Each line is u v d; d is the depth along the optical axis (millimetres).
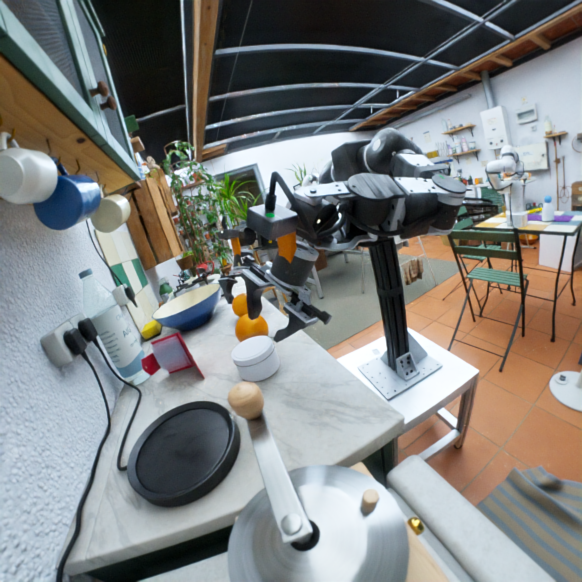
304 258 328
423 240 3926
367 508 91
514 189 1034
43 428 239
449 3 947
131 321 794
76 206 244
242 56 1321
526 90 1783
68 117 213
